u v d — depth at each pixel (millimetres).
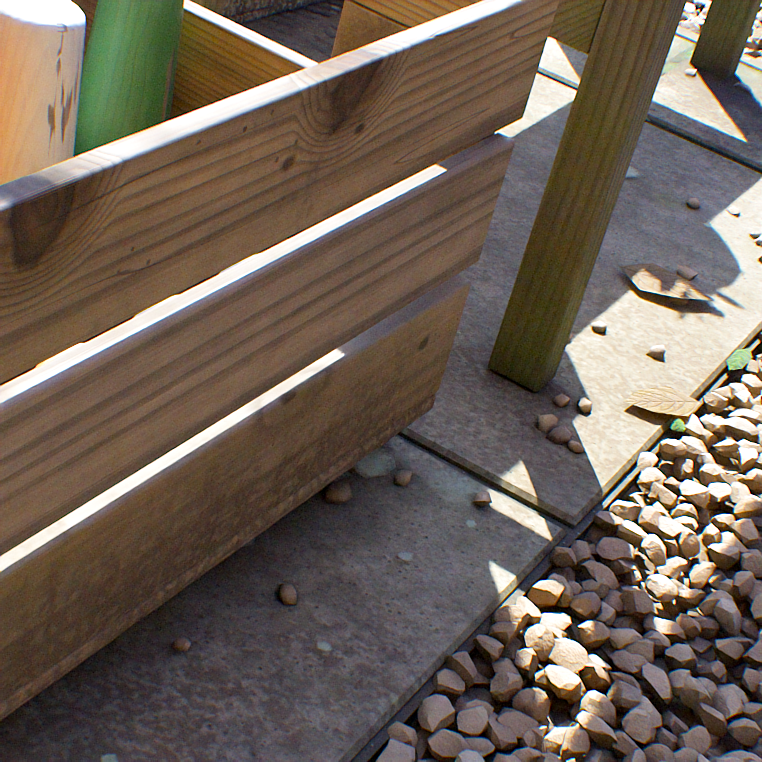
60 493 679
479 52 818
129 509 737
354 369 875
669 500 1055
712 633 970
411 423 988
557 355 1115
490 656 899
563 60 1614
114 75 942
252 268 739
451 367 1121
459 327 1166
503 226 1305
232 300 725
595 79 1013
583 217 1050
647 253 1324
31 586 696
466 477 1025
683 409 1134
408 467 1019
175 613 866
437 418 1068
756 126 1589
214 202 673
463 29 791
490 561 964
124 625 788
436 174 857
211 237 684
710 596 980
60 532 704
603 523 1023
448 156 927
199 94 1001
